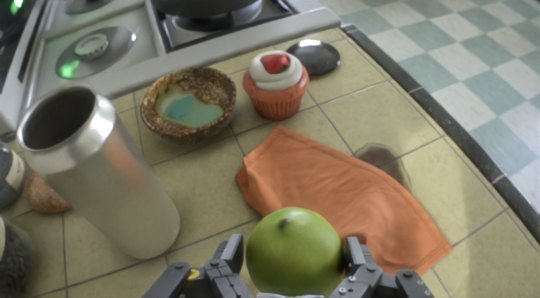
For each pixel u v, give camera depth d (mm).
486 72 1712
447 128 348
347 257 190
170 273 155
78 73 505
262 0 600
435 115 362
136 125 397
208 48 486
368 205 280
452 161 320
